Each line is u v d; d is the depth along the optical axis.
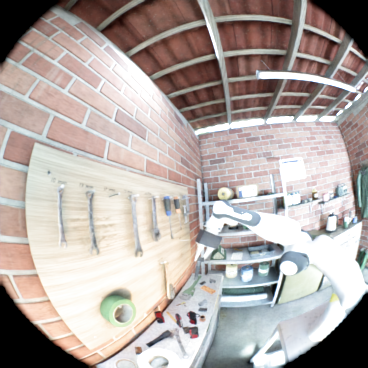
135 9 0.190
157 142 0.722
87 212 0.256
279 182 1.324
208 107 1.396
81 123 0.277
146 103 0.641
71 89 0.213
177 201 0.713
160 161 0.733
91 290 0.169
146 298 0.340
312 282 0.506
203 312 0.397
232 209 0.503
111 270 0.265
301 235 0.292
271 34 0.314
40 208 0.131
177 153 0.995
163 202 0.646
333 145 0.970
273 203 1.308
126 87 0.472
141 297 0.320
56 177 0.184
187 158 1.218
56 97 0.171
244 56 0.617
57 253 0.136
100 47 0.262
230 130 1.706
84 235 0.228
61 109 0.199
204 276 0.826
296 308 0.388
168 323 0.310
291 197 1.127
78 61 0.197
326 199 0.881
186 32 0.431
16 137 0.077
